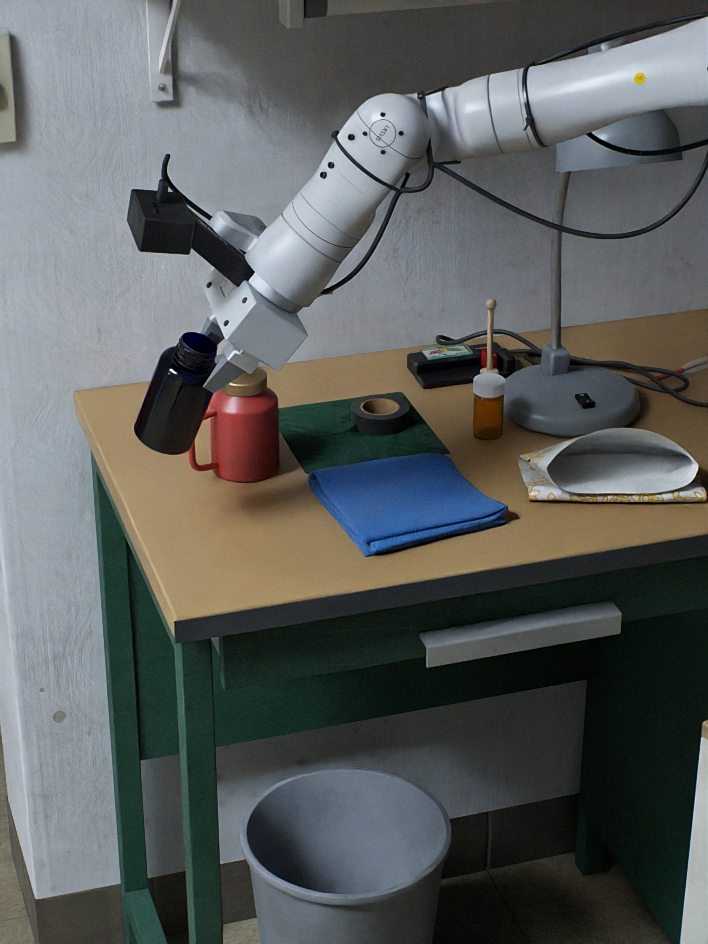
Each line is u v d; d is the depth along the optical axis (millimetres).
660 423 2147
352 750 2571
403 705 2501
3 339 2171
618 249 2356
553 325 2174
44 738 2420
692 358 2296
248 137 2154
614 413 2119
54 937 2560
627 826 2541
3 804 2863
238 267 1792
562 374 2187
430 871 2297
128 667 2346
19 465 2245
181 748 1936
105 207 2140
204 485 2022
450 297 2318
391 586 1853
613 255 2358
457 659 1911
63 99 2073
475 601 1919
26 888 2614
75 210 2131
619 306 2393
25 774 2435
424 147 1743
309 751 2550
